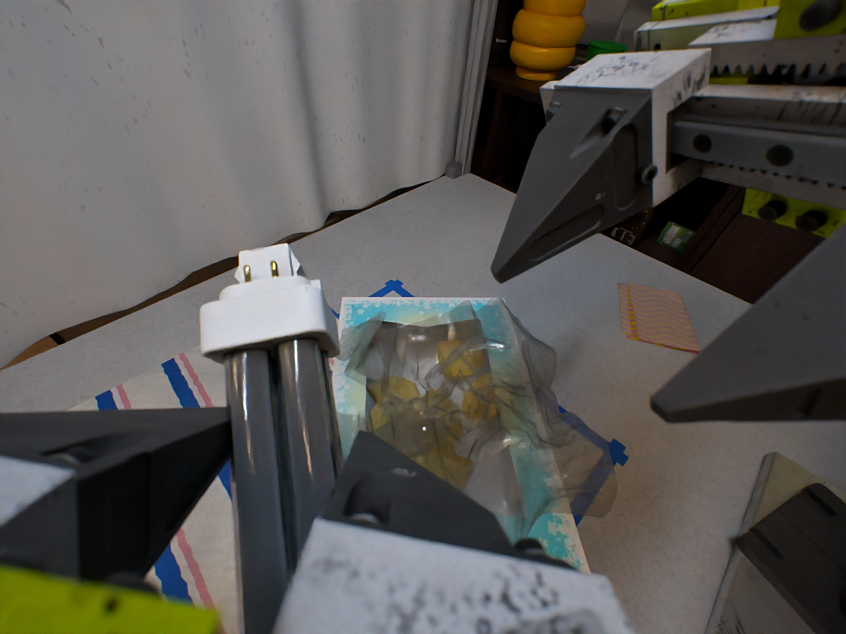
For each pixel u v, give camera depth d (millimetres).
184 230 532
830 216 99
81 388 429
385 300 424
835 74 83
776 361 61
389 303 421
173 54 404
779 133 89
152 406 416
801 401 62
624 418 431
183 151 473
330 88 563
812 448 414
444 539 55
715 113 104
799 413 64
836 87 83
